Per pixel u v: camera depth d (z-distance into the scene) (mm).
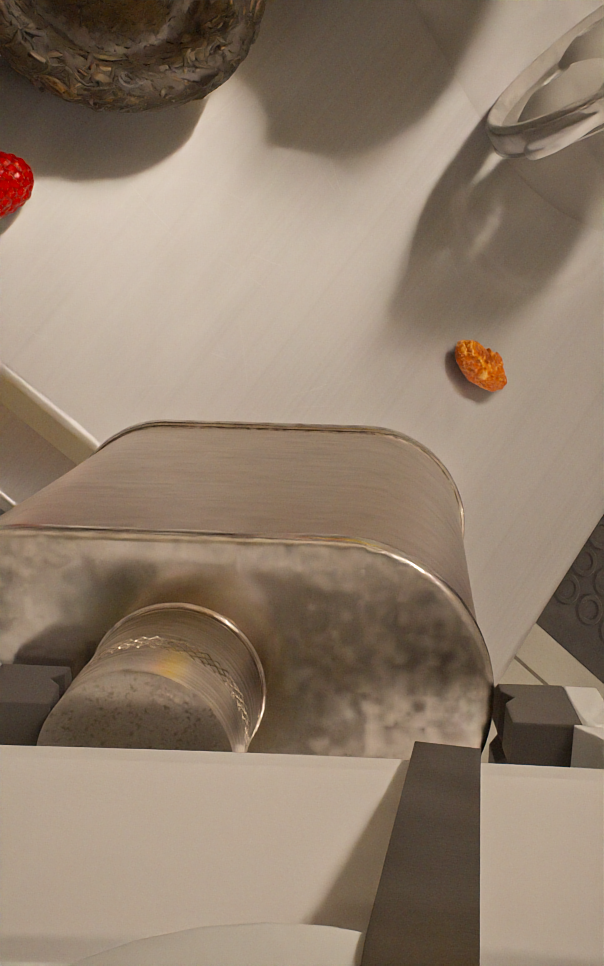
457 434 528
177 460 264
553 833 134
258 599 195
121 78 432
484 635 529
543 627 1619
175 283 480
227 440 291
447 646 194
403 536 210
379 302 516
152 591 196
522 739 183
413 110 527
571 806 139
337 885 122
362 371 511
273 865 125
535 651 1614
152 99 438
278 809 135
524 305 545
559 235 554
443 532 238
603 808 139
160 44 457
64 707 168
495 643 531
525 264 546
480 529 531
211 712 167
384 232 519
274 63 502
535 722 183
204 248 486
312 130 507
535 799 140
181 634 183
